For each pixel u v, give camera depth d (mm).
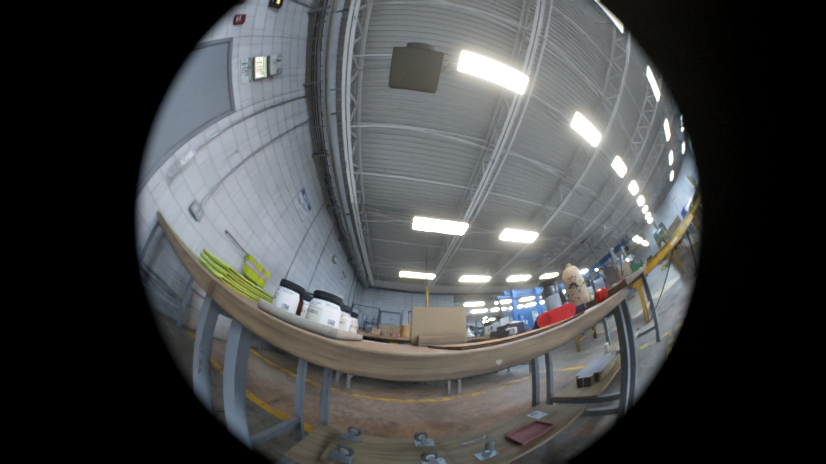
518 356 159
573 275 645
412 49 1242
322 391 387
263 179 1543
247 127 970
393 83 1608
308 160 2631
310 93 1853
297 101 1703
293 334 142
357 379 1602
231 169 926
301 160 2398
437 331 585
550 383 433
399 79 1567
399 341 2211
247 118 909
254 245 1478
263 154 1420
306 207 2880
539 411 259
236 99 605
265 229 1716
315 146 2642
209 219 689
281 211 2084
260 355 914
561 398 271
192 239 440
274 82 1034
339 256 5135
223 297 119
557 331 182
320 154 2761
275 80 1029
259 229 1582
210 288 115
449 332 586
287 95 1417
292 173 2220
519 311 7149
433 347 349
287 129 1755
